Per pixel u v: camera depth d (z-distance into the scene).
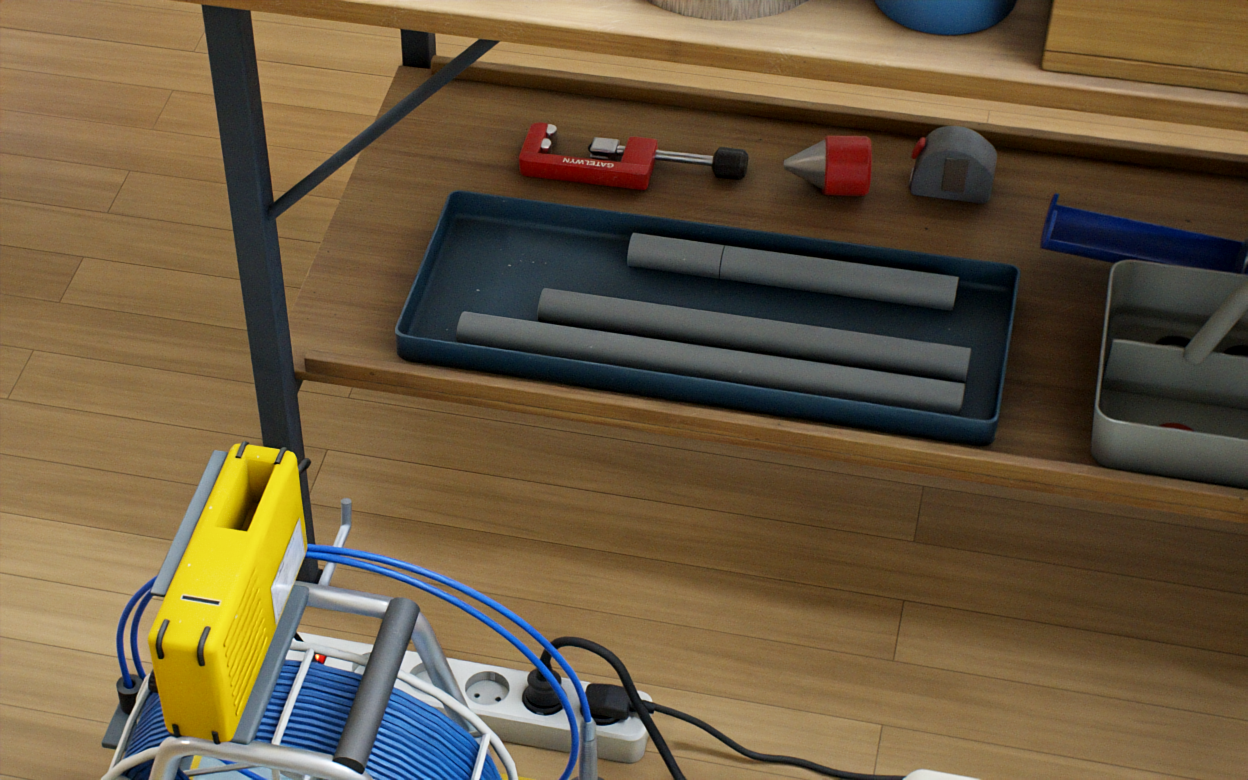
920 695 2.255
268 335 2.088
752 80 2.887
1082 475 2.024
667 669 2.286
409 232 2.289
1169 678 2.259
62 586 2.382
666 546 2.390
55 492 2.469
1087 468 2.027
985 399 2.109
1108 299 2.097
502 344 2.149
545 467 2.469
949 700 2.250
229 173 1.953
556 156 2.324
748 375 2.105
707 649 2.300
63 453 2.506
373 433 2.510
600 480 2.454
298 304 2.226
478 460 2.478
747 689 2.266
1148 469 2.036
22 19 3.020
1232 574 2.342
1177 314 2.156
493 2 1.733
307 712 1.835
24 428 2.532
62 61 2.959
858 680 2.269
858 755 2.211
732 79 2.890
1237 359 2.048
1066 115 2.822
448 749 1.870
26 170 2.820
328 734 1.825
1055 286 2.208
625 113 2.399
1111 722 2.226
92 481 2.477
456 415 2.524
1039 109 2.831
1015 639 2.296
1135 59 1.632
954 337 2.163
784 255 2.199
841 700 2.254
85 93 2.914
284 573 1.786
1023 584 2.342
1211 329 2.024
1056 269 2.223
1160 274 2.131
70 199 2.781
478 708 2.211
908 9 1.681
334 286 2.241
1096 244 2.213
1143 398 2.103
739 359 2.109
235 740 1.758
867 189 2.277
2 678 2.306
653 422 2.103
